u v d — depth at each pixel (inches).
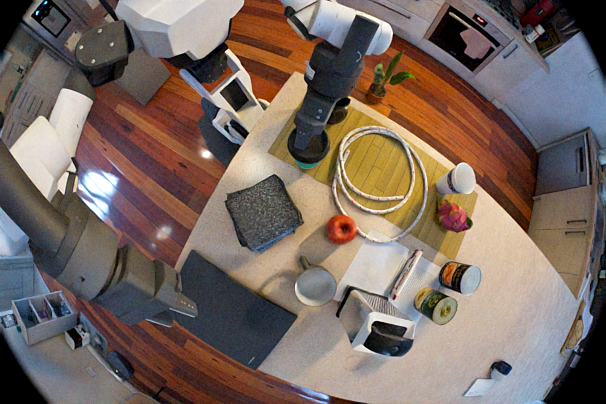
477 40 41.28
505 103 59.03
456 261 22.27
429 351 20.76
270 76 63.47
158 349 52.88
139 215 58.57
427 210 23.04
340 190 23.37
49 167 4.00
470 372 19.64
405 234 22.47
